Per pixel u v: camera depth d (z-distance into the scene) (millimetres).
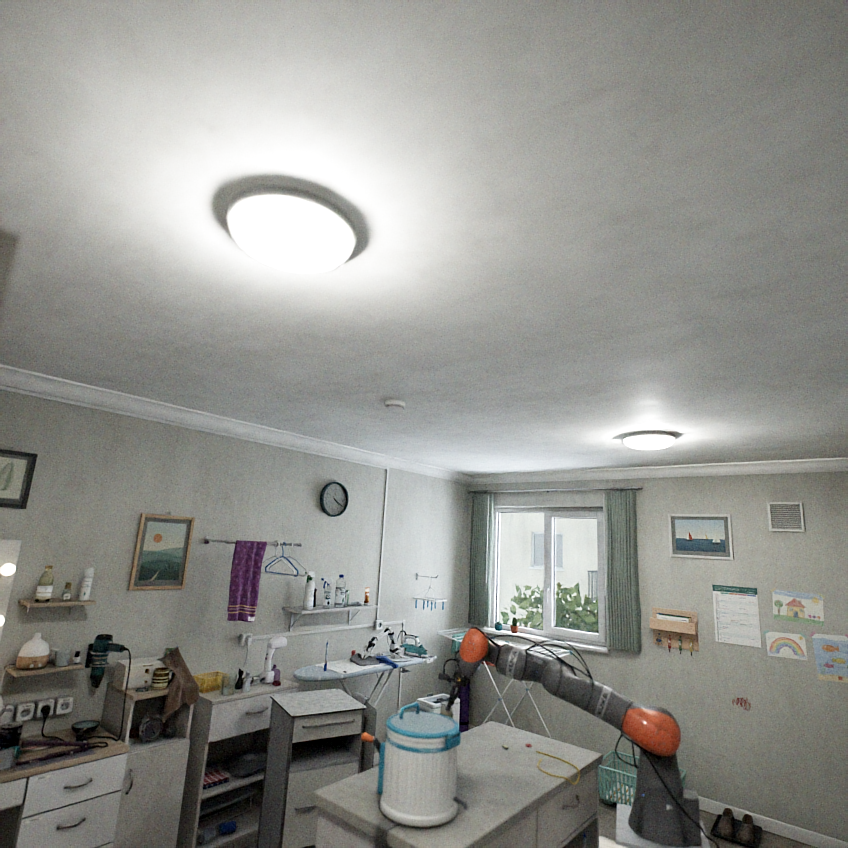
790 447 3560
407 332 1985
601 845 3394
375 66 882
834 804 3515
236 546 3357
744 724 3906
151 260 1560
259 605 3761
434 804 1752
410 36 827
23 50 889
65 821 2401
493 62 863
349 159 1101
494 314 1791
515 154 1061
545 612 5147
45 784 2358
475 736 2597
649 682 4361
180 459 3425
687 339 1906
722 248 1340
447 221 1292
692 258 1392
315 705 3066
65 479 2921
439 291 1651
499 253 1420
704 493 4384
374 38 833
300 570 4059
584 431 3431
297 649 3969
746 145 1005
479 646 2451
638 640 4443
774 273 1442
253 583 3430
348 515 4488
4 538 2690
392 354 2226
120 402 3159
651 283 1531
